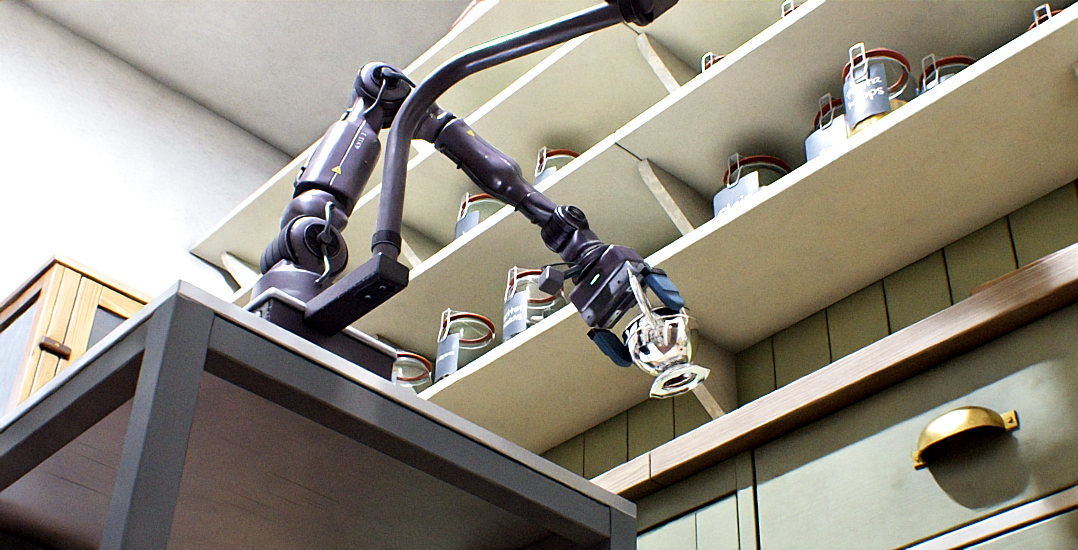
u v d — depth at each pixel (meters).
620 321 2.131
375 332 2.672
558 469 1.428
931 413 1.323
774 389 2.099
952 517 1.256
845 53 2.067
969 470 1.264
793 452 1.432
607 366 2.229
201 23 3.431
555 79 2.524
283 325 1.490
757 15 2.389
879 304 2.014
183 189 3.498
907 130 1.783
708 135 2.214
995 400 1.275
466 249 2.462
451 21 3.401
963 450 1.278
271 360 1.231
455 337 2.393
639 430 2.287
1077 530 1.160
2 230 3.093
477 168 1.862
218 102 3.648
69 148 3.311
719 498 1.486
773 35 2.045
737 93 2.139
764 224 1.939
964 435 1.284
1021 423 1.245
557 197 2.344
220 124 3.677
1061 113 1.751
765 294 2.066
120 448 1.400
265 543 1.556
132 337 1.226
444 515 1.491
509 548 1.547
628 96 2.552
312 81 3.577
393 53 3.491
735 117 2.180
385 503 1.473
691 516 1.502
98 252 3.243
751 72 2.103
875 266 2.006
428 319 2.633
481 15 2.786
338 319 1.505
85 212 3.266
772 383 2.106
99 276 2.845
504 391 2.296
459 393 2.305
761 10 2.380
